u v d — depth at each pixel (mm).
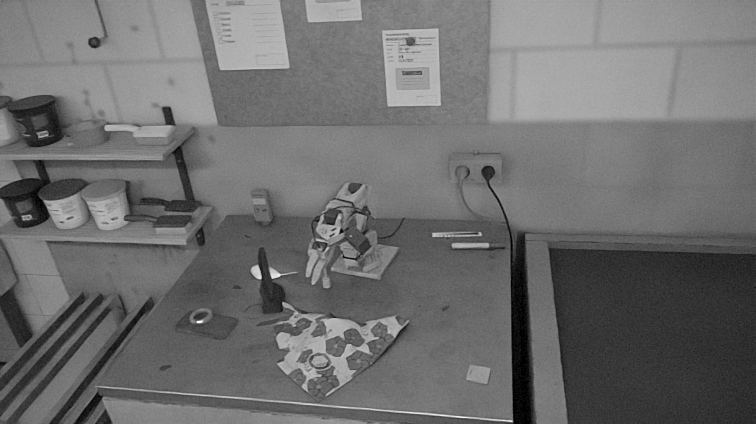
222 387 1308
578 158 1706
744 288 1457
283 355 1379
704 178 1670
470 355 1331
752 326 1344
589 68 1579
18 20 1803
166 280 2218
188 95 1826
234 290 1612
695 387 1208
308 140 1829
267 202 1859
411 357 1340
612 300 1458
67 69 1855
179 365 1378
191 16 1701
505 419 1173
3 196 1901
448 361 1320
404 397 1242
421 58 1628
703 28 1483
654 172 1687
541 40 1565
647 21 1498
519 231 1855
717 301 1425
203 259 1757
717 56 1509
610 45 1541
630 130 1640
